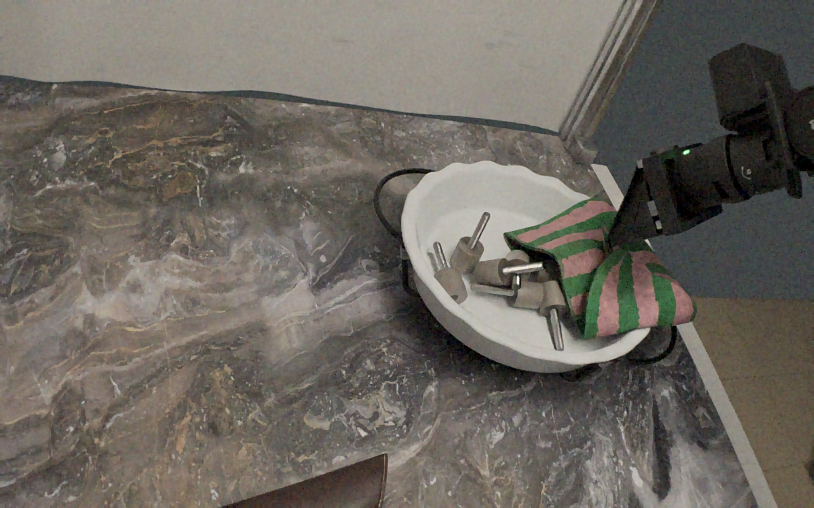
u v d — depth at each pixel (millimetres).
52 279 614
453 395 661
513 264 724
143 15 777
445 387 664
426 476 593
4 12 729
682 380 759
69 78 812
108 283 632
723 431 722
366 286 724
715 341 1989
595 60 959
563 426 670
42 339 568
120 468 515
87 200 693
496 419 655
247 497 533
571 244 731
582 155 988
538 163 968
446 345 700
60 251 638
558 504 607
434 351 691
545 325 718
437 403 649
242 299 667
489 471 613
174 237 694
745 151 577
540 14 896
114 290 629
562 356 630
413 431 621
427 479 591
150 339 606
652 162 620
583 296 717
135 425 545
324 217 775
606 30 926
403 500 571
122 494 500
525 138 1003
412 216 705
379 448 599
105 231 672
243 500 488
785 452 1756
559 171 970
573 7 897
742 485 676
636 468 657
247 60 864
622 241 712
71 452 509
